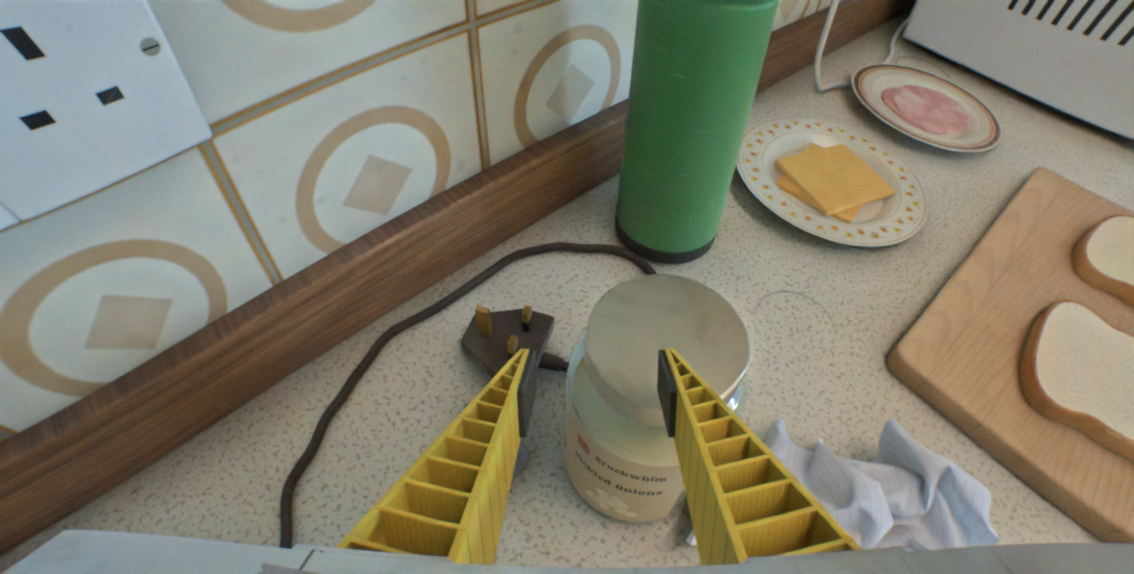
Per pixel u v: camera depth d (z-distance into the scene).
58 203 0.174
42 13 0.145
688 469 0.133
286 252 0.297
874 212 0.438
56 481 0.249
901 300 0.386
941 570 0.054
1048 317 0.336
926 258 0.415
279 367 0.320
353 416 0.317
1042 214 0.428
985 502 0.250
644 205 0.367
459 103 0.324
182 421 0.287
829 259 0.410
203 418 0.297
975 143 0.500
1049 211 0.431
